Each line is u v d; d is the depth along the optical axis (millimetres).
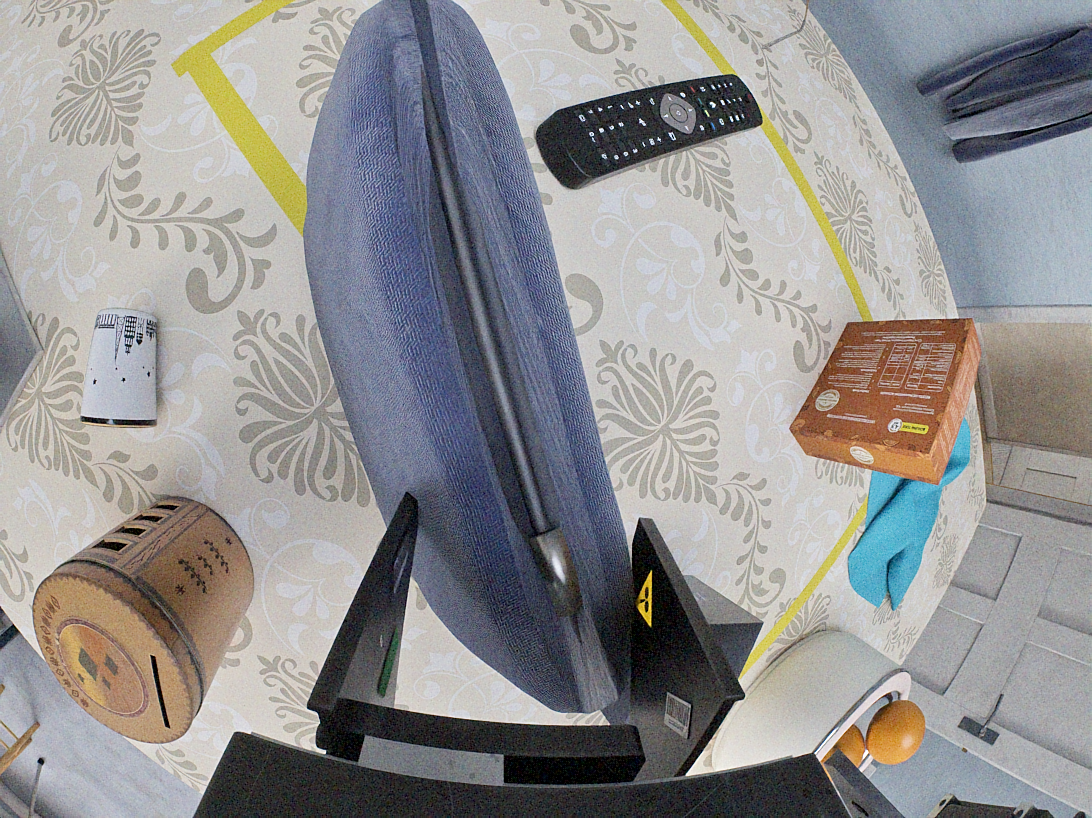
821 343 342
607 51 257
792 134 320
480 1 224
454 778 51
